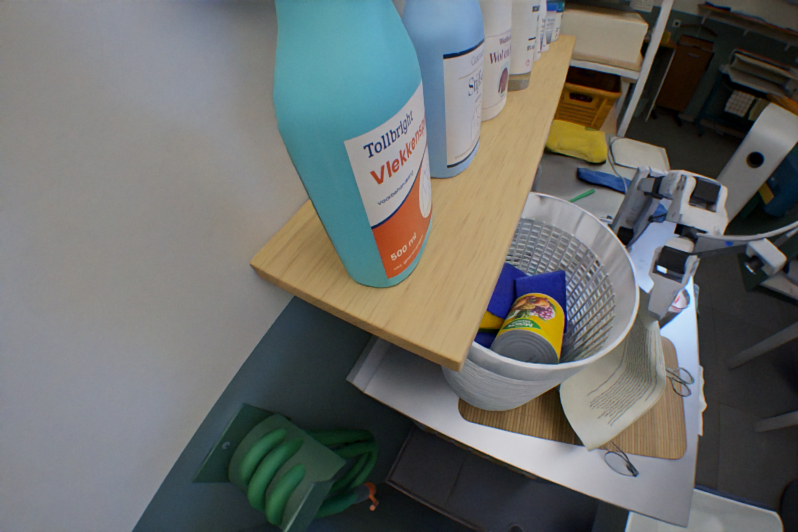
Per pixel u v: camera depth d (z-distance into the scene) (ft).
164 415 0.536
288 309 0.863
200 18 0.366
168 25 0.328
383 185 0.381
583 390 1.292
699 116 8.213
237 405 0.757
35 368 0.285
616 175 2.474
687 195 0.797
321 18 0.244
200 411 0.634
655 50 2.174
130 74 0.313
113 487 0.424
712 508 1.768
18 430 0.259
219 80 0.449
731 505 1.513
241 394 0.763
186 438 0.604
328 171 0.342
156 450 0.524
